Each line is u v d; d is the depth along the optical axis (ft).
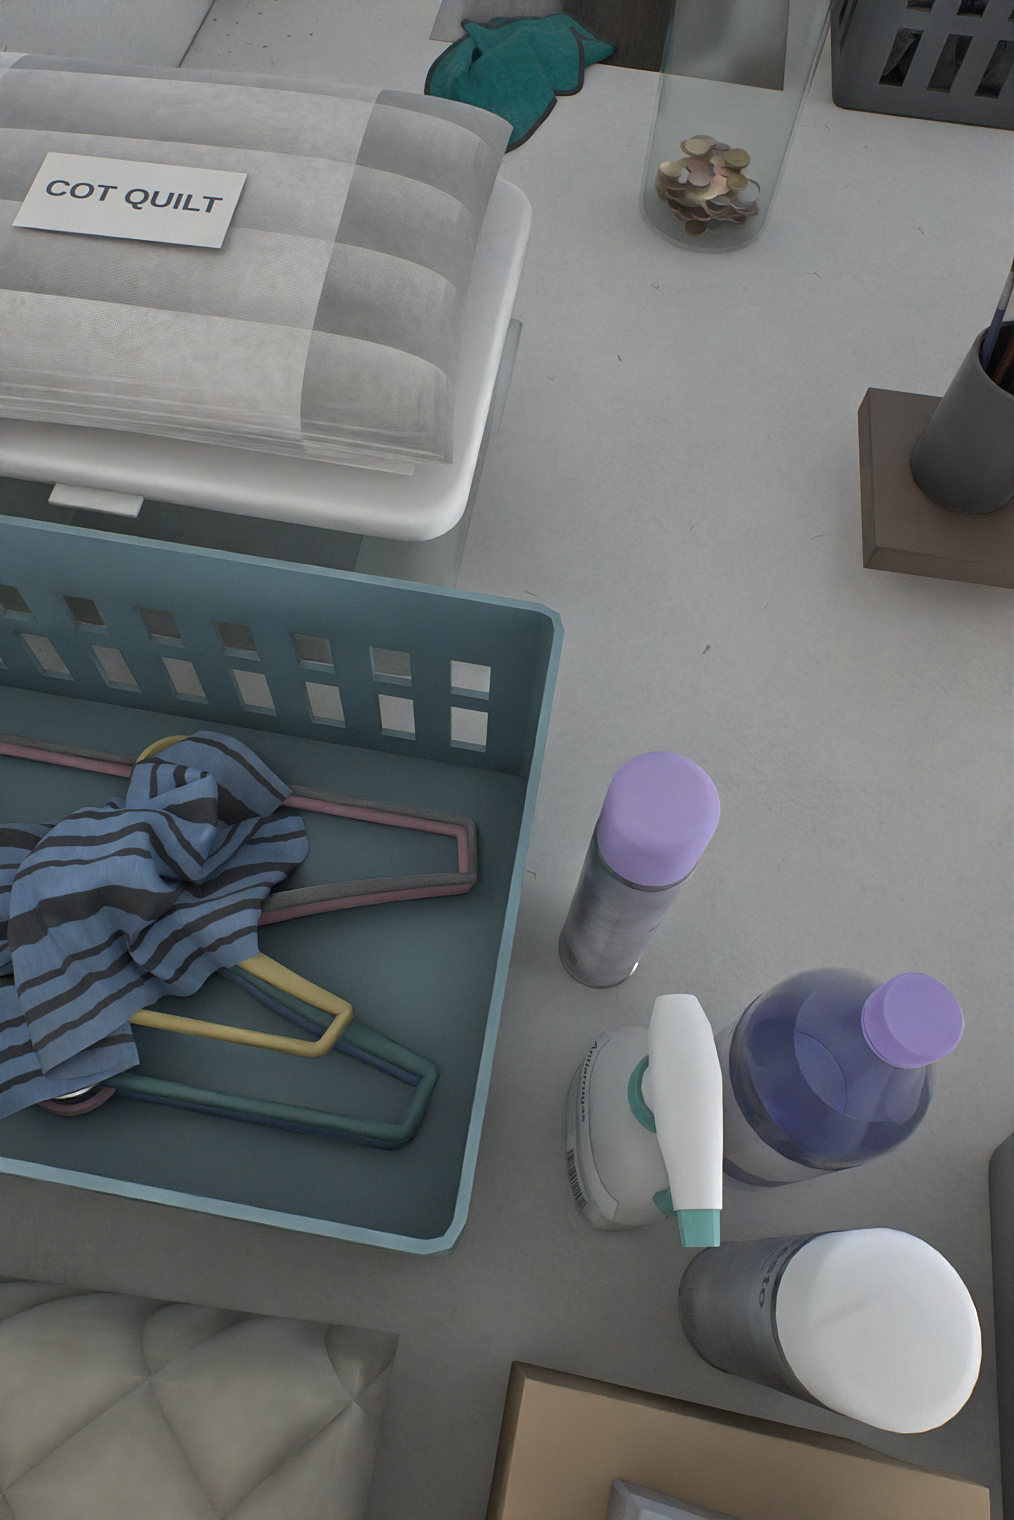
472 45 3.410
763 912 2.213
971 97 3.404
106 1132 1.946
